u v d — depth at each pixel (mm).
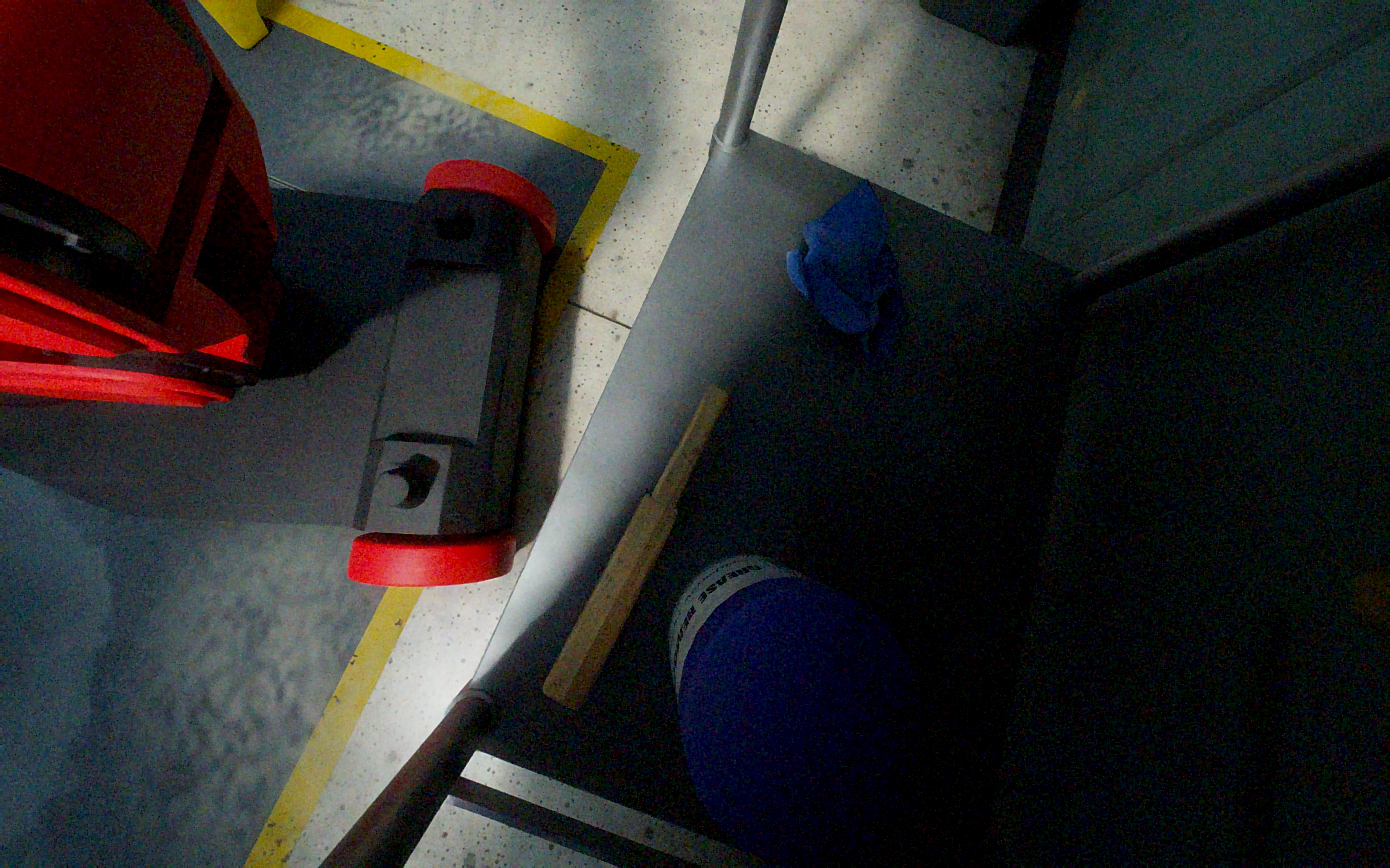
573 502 455
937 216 577
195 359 421
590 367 784
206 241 399
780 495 481
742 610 294
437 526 511
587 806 654
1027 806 447
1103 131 731
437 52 873
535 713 414
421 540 579
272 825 607
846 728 285
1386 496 309
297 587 666
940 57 1021
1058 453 530
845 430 504
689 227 532
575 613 435
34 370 385
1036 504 514
